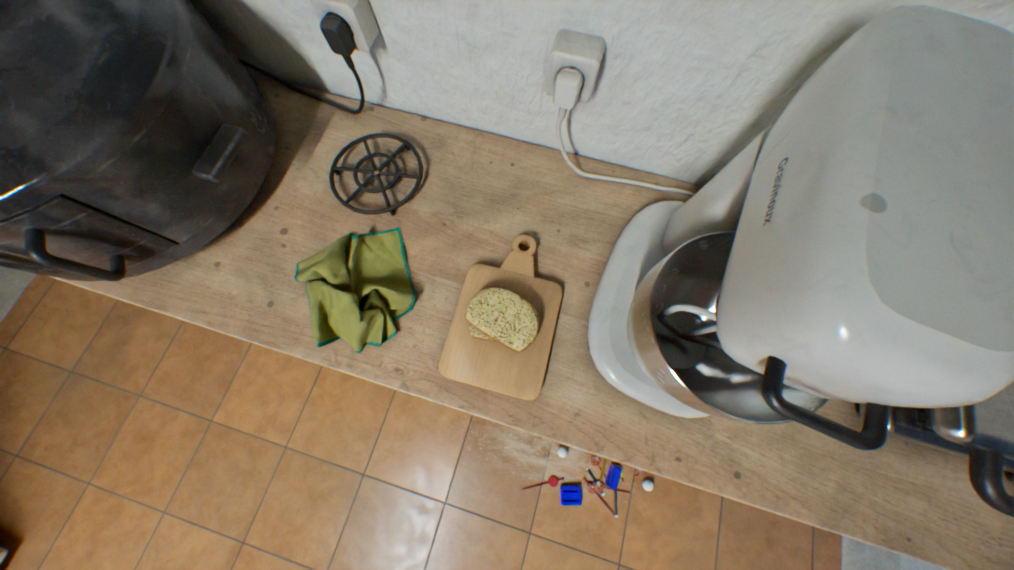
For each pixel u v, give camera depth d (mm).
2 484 1220
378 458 1243
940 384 176
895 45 228
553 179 598
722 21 360
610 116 519
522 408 487
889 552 1152
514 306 483
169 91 400
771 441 473
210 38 472
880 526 443
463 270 549
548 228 570
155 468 1235
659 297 468
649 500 1202
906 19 235
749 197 305
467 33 460
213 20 576
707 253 412
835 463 465
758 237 260
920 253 183
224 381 1324
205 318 526
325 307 512
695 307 358
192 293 538
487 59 489
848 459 467
